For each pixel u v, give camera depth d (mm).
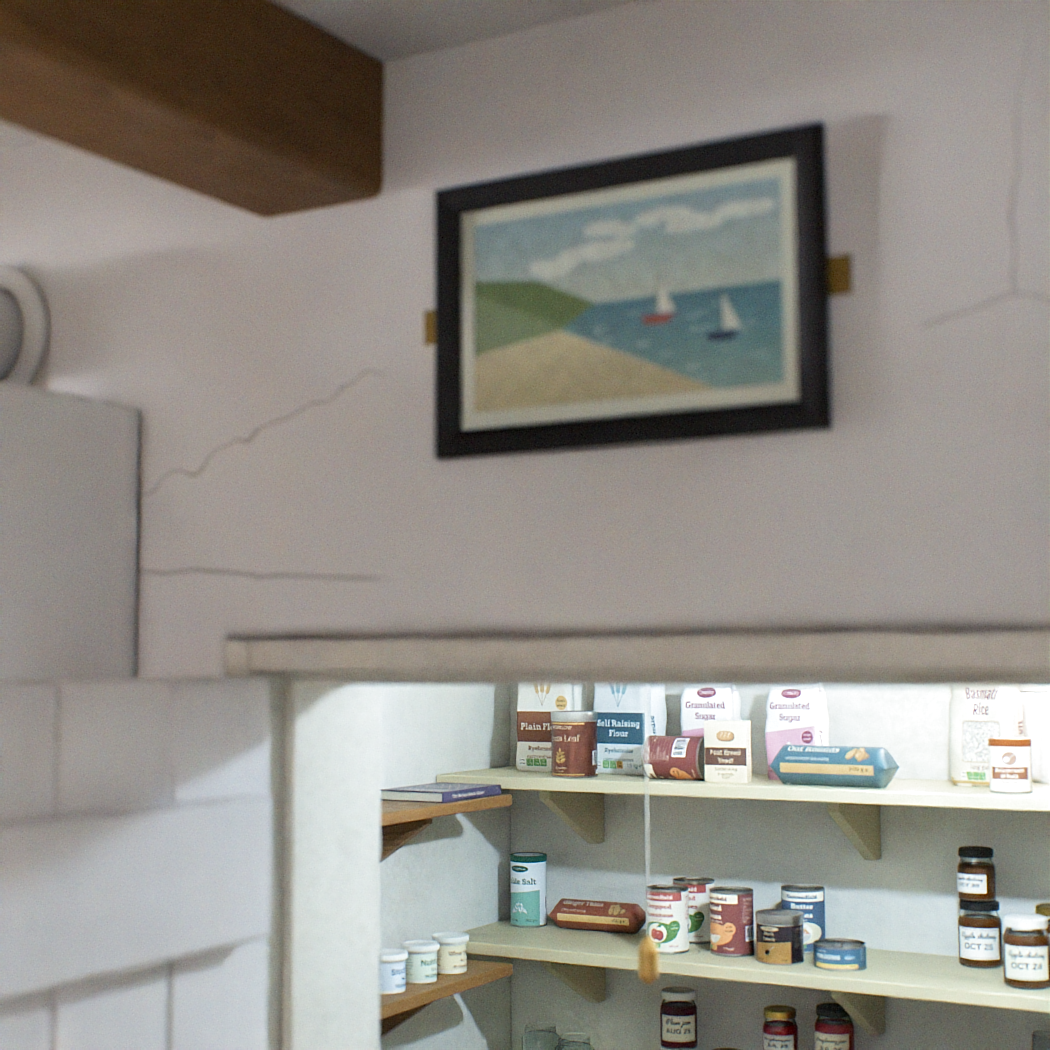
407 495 1350
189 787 1301
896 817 2837
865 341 1160
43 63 1073
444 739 3027
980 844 2760
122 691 1241
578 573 1264
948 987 2500
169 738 1284
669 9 1261
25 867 1123
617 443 1239
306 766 1465
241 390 1450
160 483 1490
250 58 1237
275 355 1433
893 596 1137
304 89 1295
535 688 3060
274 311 1437
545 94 1312
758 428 1179
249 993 1354
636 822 3087
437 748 3005
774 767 2699
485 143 1337
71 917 1158
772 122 1210
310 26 1306
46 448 1396
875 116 1170
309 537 1399
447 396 1319
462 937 2787
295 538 1406
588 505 1264
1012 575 1097
